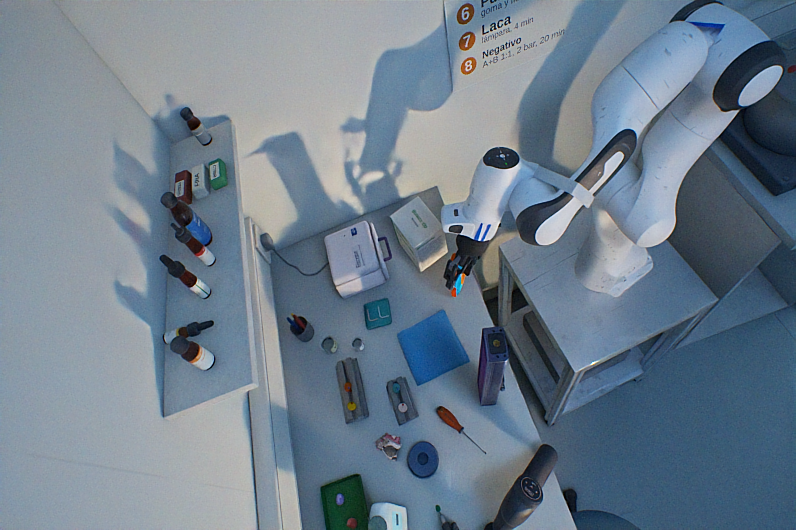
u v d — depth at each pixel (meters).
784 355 1.720
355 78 1.001
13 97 0.579
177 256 0.814
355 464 1.033
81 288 0.590
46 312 0.523
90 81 0.762
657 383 1.779
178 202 0.742
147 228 0.791
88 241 0.632
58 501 0.463
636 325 1.203
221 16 0.822
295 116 1.035
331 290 1.275
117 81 0.850
